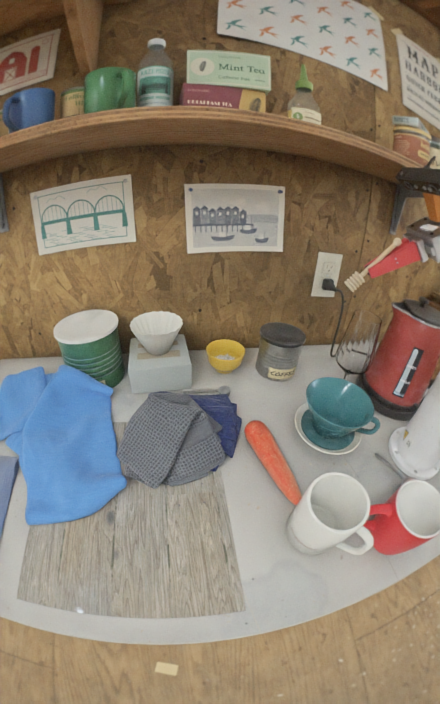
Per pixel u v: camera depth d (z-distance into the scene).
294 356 0.534
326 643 0.533
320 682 0.371
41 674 0.357
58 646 0.506
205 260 0.550
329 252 0.556
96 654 0.516
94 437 0.424
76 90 0.268
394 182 0.440
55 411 0.435
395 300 0.644
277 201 0.485
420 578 0.648
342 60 0.275
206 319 0.631
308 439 0.417
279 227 0.517
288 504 0.331
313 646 0.535
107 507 0.324
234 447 0.413
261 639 0.604
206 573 0.252
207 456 0.373
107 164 0.415
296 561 0.258
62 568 0.238
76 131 0.248
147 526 0.305
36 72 0.259
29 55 0.224
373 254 0.562
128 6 0.191
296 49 0.273
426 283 0.616
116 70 0.220
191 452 0.369
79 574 0.236
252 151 0.424
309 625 0.625
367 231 0.527
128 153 0.408
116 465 0.381
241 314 0.632
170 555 0.272
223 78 0.267
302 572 0.243
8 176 0.386
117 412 0.485
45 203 0.437
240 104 0.298
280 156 0.431
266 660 0.517
